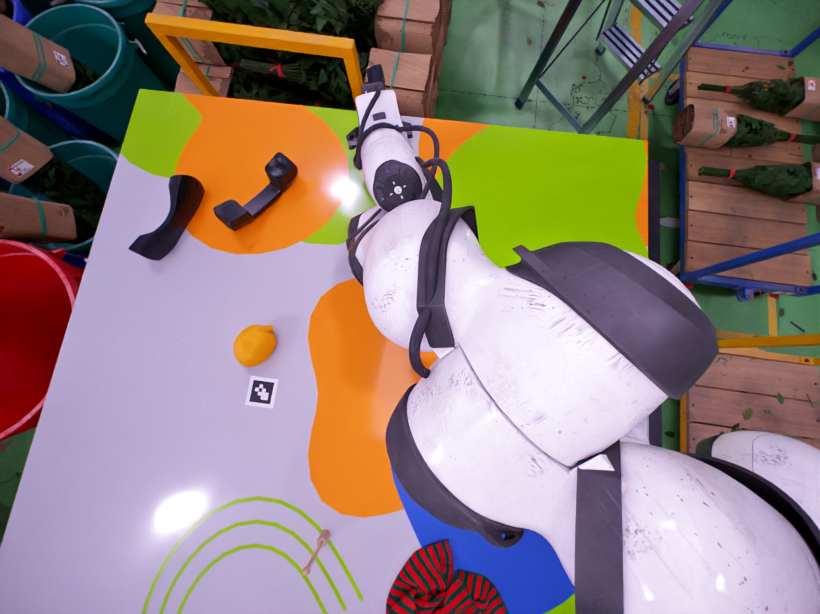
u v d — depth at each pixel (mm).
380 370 658
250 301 683
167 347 667
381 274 198
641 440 582
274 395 650
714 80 1494
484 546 602
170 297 685
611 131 1682
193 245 705
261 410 645
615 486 149
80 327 675
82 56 1375
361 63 915
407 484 195
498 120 1695
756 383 1261
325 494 618
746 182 1405
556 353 152
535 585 591
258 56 994
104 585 593
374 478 623
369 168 413
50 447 635
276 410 645
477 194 723
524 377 157
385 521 610
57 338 1259
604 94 1719
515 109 1706
